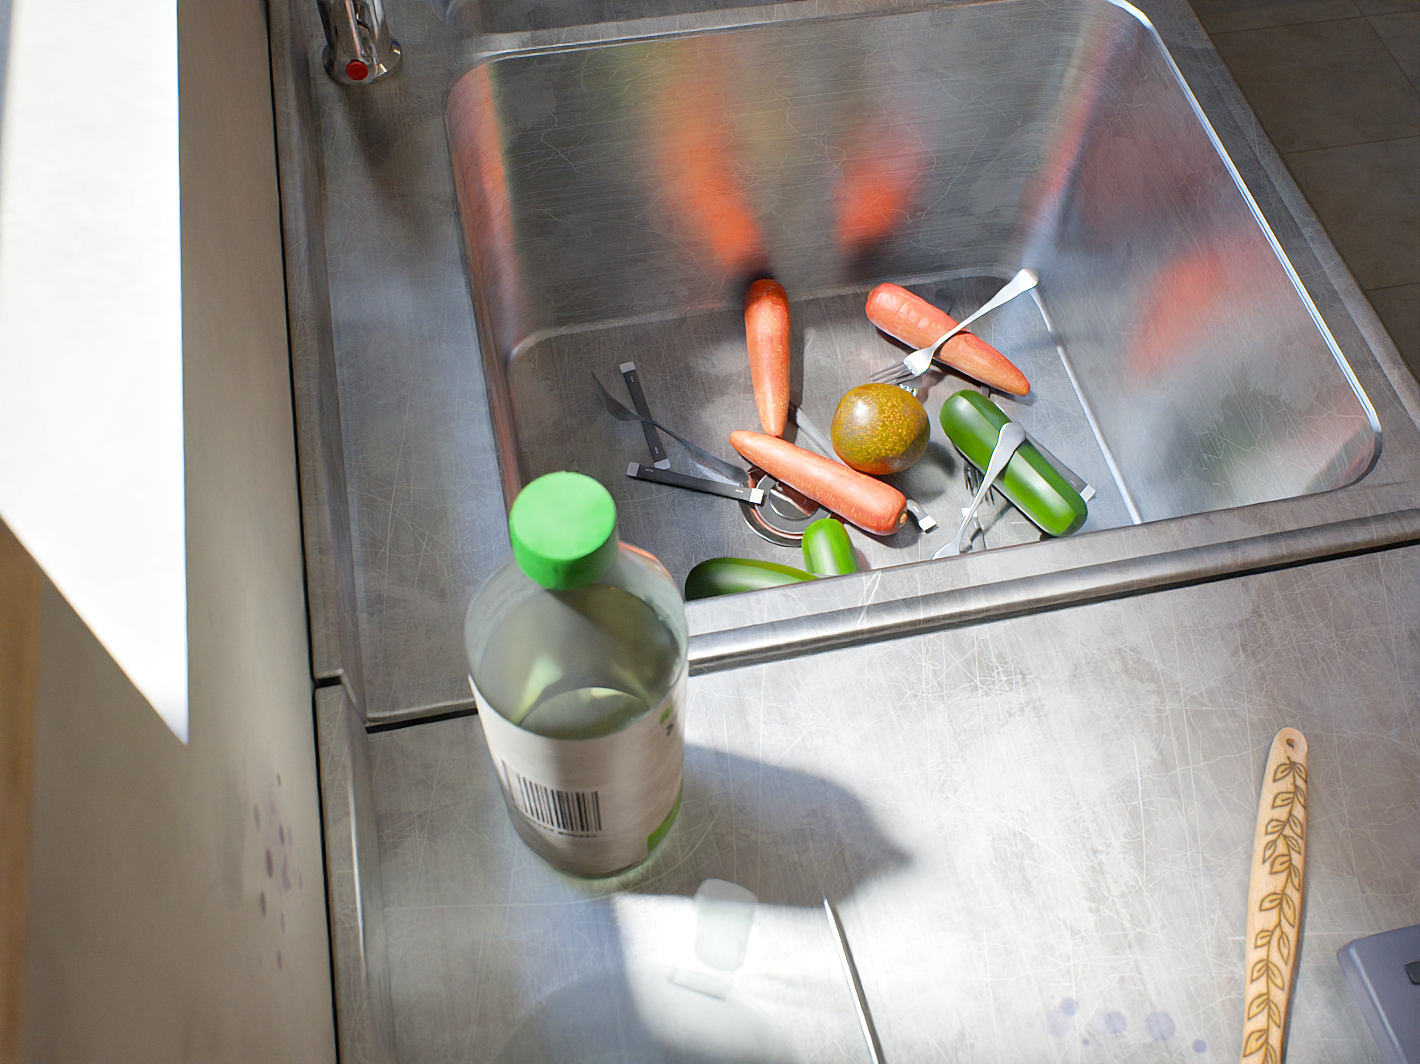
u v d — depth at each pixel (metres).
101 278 0.483
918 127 1.058
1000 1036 0.598
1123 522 1.079
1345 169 2.183
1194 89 0.930
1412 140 2.225
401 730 0.663
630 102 0.979
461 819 0.641
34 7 0.557
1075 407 1.137
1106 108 1.037
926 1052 0.594
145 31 0.552
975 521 1.068
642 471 1.081
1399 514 0.751
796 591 0.713
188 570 0.428
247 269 0.629
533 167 1.009
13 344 0.466
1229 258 0.908
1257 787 0.664
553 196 1.037
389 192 0.852
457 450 0.752
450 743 0.661
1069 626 0.707
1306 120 2.241
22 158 0.512
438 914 0.617
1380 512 0.752
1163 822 0.653
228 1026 0.387
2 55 0.541
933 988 0.608
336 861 0.568
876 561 1.052
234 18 0.717
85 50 0.545
